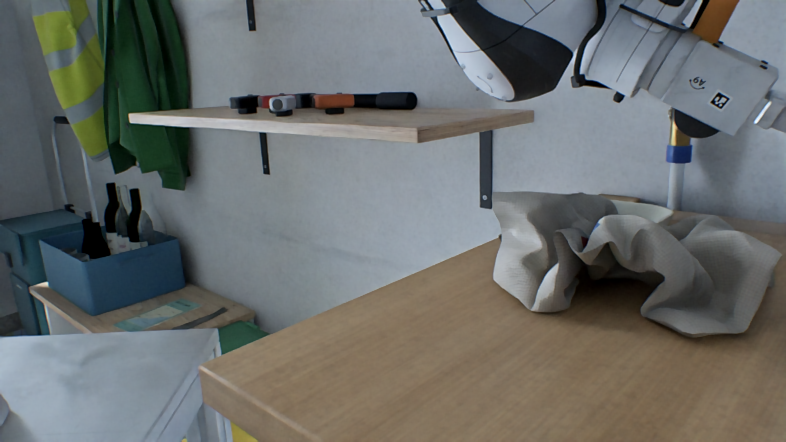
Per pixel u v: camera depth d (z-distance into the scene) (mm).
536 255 472
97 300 1579
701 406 317
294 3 1212
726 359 365
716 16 489
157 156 1527
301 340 415
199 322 1512
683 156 721
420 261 1122
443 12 430
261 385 357
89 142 1861
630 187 808
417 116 846
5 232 1978
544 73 447
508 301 469
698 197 750
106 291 1594
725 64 478
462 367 369
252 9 1310
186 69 1548
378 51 1079
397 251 1160
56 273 1725
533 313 444
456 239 1047
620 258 412
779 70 661
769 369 351
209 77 1506
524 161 915
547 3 434
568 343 394
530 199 489
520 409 321
